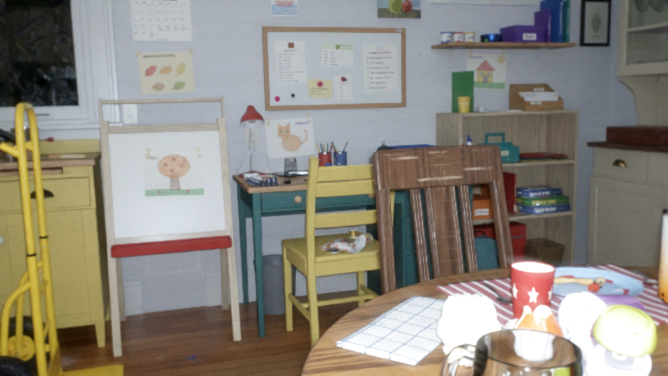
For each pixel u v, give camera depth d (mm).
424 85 3666
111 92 3149
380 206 1556
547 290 982
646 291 1157
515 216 3622
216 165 2963
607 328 630
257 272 2918
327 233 3609
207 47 3281
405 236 3113
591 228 3668
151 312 3366
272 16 3358
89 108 3153
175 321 3216
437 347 923
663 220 1067
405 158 1599
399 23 3571
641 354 620
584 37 3914
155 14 3179
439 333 869
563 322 917
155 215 2867
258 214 2881
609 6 3937
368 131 3601
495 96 3811
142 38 3174
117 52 3156
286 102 3428
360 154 3605
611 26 3987
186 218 2905
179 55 3243
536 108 3665
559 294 1095
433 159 1629
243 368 2620
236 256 3471
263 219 3488
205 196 2937
